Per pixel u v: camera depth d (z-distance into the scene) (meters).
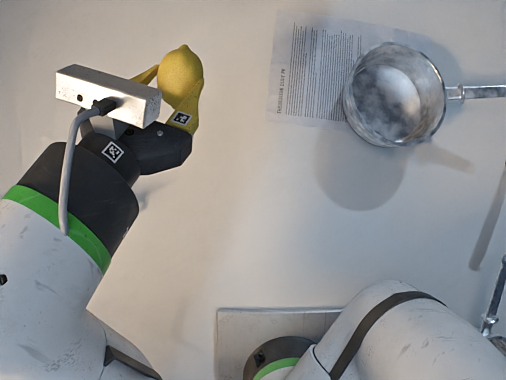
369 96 0.605
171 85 0.388
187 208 0.606
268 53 0.612
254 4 0.614
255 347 0.582
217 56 0.612
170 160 0.330
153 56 0.612
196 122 0.358
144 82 0.390
